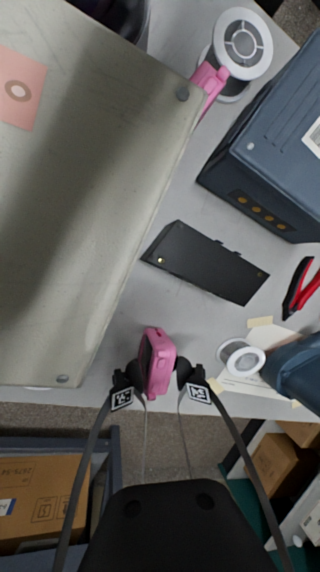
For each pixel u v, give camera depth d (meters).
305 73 0.136
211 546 0.055
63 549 0.066
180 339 0.249
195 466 1.452
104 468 1.227
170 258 0.177
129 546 0.056
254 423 1.437
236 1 0.171
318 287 0.272
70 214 0.083
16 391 0.211
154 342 0.187
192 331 0.250
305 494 1.031
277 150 0.146
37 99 0.071
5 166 0.073
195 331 0.252
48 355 0.096
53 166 0.077
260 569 0.052
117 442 1.056
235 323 0.265
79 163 0.079
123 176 0.085
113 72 0.074
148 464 1.319
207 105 0.133
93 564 0.055
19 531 0.666
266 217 0.205
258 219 0.221
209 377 0.279
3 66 0.066
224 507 0.067
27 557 0.596
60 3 0.066
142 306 0.223
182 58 0.172
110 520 0.065
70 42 0.069
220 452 1.485
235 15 0.150
